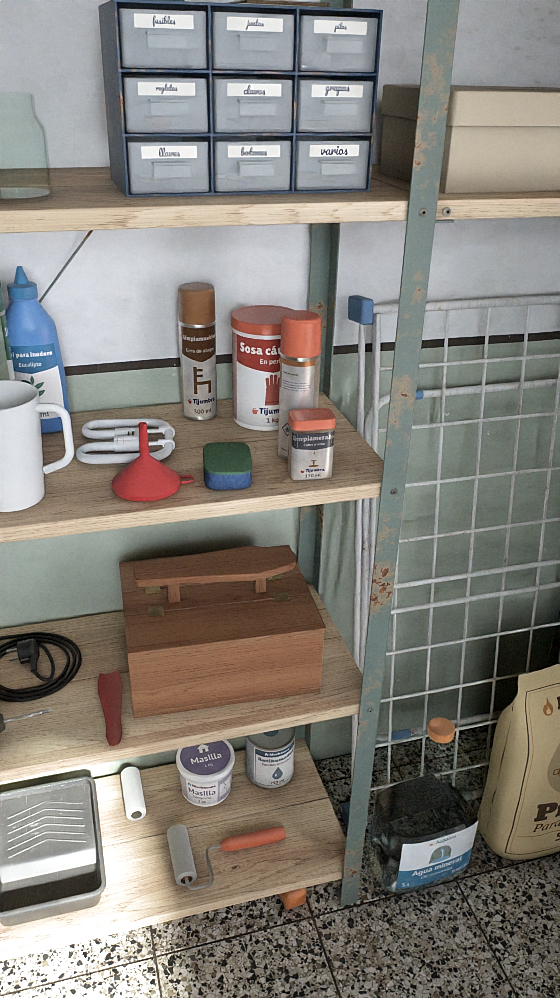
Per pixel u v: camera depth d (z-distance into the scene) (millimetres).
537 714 1492
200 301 1173
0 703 1279
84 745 1206
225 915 1535
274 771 1653
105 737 1221
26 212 808
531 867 1640
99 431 1180
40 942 1374
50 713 1263
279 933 1505
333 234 1248
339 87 893
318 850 1548
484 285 1395
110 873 1494
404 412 1042
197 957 1461
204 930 1507
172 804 1636
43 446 1171
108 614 1488
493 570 1540
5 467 967
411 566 1667
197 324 1189
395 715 1881
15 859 1486
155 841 1558
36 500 1018
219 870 1505
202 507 1034
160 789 1669
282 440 1141
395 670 1806
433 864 1552
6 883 1467
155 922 1429
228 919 1528
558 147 982
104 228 836
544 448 1610
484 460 1583
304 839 1570
